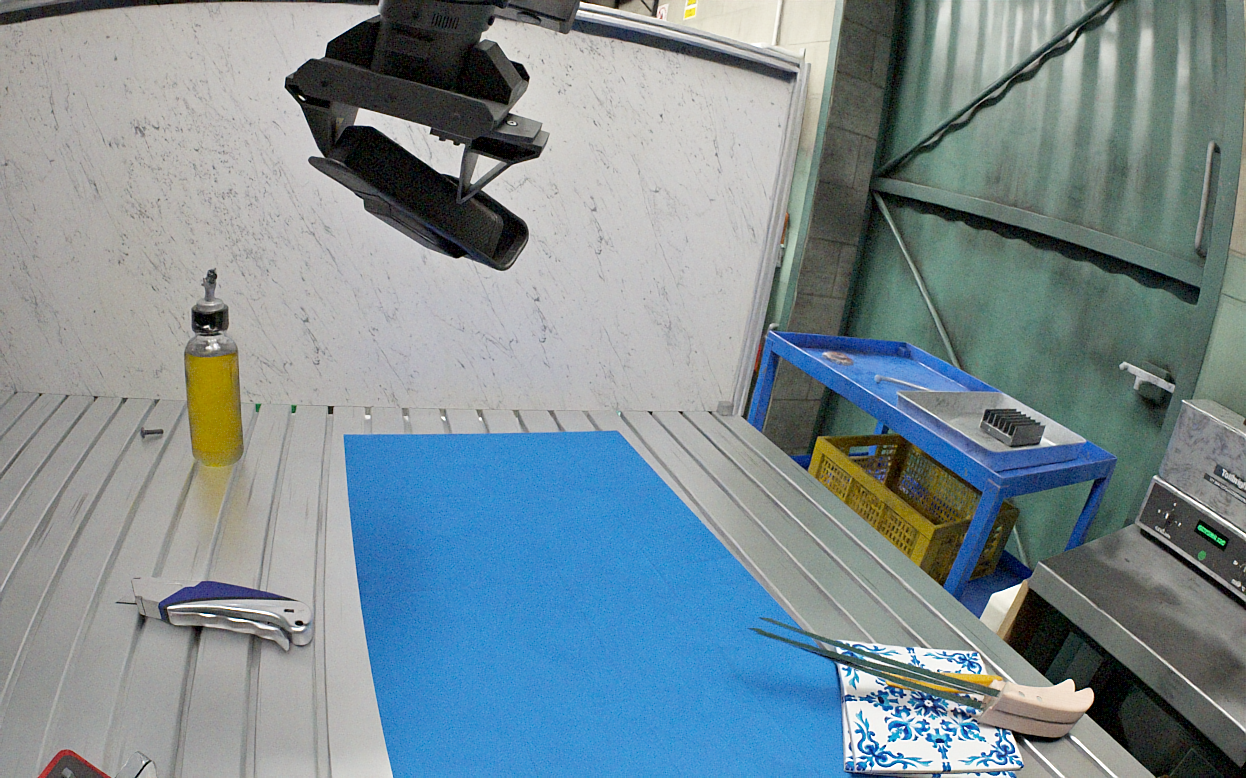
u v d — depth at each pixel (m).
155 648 0.369
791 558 0.668
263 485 0.618
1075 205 1.448
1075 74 1.379
